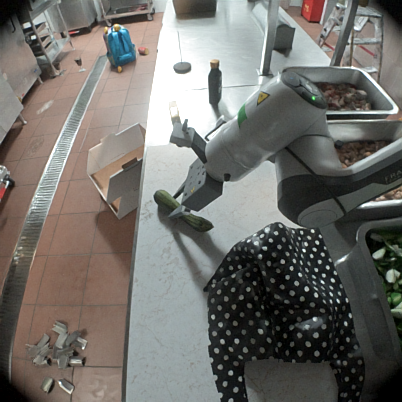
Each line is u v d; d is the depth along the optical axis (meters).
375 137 0.598
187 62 0.954
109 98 2.292
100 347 1.081
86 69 2.726
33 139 2.021
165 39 1.150
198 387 0.364
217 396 0.355
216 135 0.364
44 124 2.138
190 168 0.490
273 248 0.429
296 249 0.457
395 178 0.250
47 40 2.570
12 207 1.596
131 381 0.372
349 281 0.447
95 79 2.557
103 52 2.982
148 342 0.408
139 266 0.490
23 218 1.536
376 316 0.361
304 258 0.461
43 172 1.773
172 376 0.376
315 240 0.495
